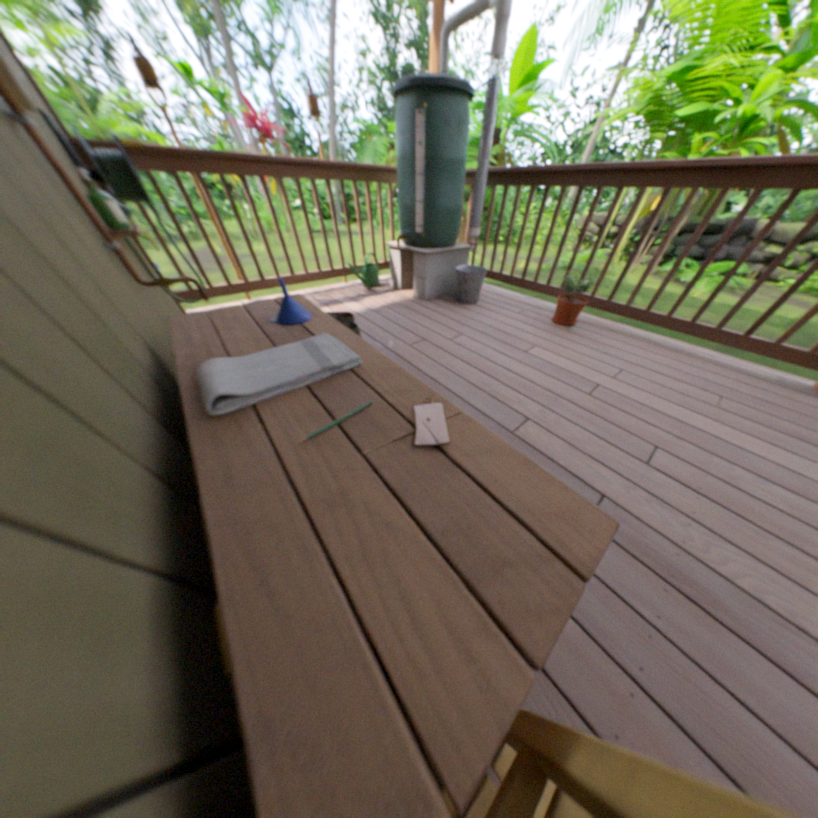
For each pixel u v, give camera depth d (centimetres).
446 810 17.8
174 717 24.2
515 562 29.6
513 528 32.6
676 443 104.5
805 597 64.9
